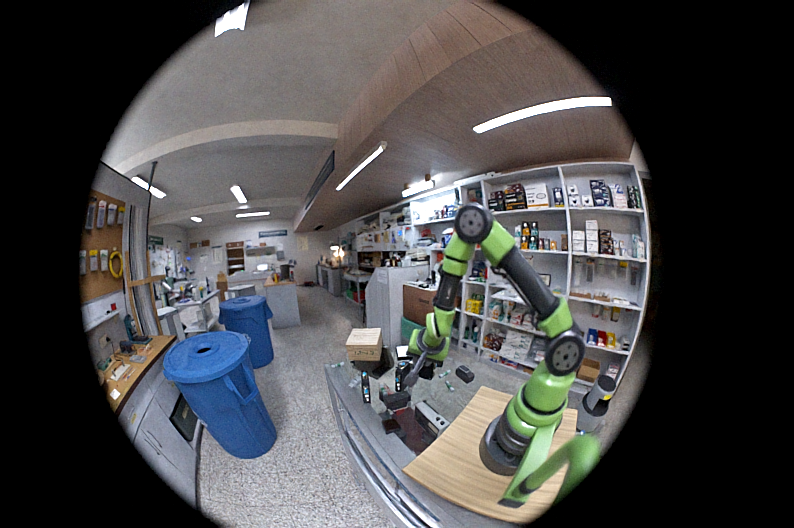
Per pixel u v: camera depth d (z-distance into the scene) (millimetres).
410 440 686
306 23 317
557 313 166
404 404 447
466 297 2147
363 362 628
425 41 450
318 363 2209
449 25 262
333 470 752
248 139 1360
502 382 1441
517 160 1271
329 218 4929
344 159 1634
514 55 207
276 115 1331
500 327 1874
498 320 1706
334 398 718
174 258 3976
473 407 379
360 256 4910
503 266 240
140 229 733
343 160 1659
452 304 329
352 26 419
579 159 715
